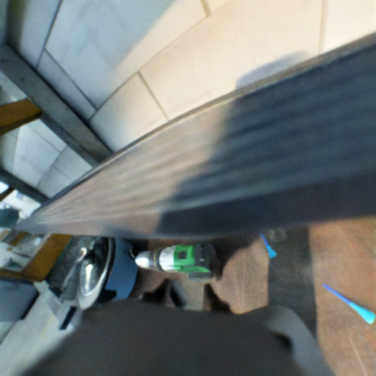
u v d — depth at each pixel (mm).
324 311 207
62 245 285
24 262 2246
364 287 198
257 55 228
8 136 507
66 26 219
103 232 125
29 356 1259
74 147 387
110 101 347
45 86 303
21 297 1859
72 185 348
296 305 236
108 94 332
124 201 76
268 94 123
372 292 188
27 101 269
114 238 506
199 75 277
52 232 254
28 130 464
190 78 284
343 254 247
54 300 617
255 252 360
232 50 230
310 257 279
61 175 699
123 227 96
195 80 286
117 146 476
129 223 86
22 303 1845
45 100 300
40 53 259
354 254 236
